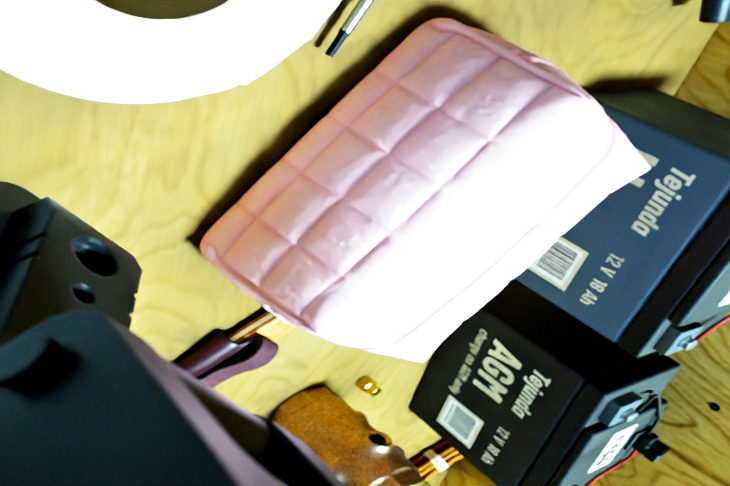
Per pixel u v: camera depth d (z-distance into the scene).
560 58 0.536
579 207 0.436
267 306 0.440
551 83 0.392
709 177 0.514
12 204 0.104
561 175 0.403
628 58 0.579
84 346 0.059
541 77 0.396
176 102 0.395
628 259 0.565
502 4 0.472
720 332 0.672
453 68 0.413
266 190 0.439
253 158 0.447
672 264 0.544
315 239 0.413
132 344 0.058
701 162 0.515
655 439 0.674
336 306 0.403
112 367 0.055
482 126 0.395
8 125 0.357
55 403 0.055
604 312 0.588
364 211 0.406
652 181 0.541
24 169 0.376
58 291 0.089
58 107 0.364
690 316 0.546
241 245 0.437
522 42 0.504
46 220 0.095
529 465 0.680
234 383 0.590
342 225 0.408
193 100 0.399
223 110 0.413
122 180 0.409
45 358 0.058
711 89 0.629
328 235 0.410
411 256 0.400
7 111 0.352
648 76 0.609
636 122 0.541
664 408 0.728
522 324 0.659
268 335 0.544
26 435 0.054
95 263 0.101
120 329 0.060
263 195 0.439
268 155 0.452
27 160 0.373
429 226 0.397
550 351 0.634
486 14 0.470
